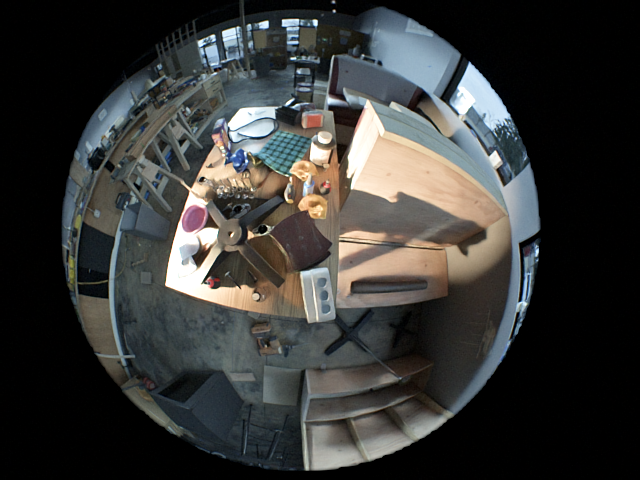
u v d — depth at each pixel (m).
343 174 0.590
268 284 0.396
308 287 0.286
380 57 1.322
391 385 0.764
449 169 0.283
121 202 0.977
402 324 1.005
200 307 1.026
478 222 0.463
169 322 0.929
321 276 0.292
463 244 0.721
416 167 0.326
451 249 0.854
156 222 1.031
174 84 1.109
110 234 0.927
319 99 1.719
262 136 0.577
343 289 0.812
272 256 0.422
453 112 0.569
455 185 0.327
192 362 0.818
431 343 0.760
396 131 0.249
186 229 0.419
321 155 0.473
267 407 0.716
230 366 0.866
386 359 0.916
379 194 0.473
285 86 2.384
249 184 0.497
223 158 0.539
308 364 0.922
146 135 0.645
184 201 1.345
